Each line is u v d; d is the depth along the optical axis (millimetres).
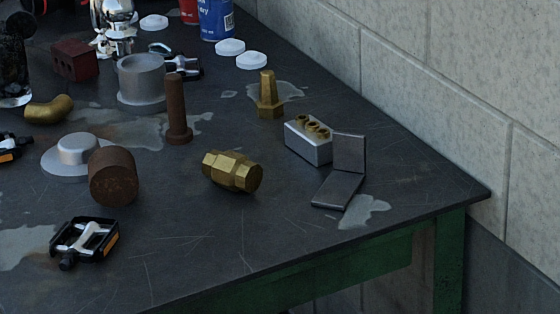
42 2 2115
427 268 1767
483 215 1566
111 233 1438
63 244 1450
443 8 1515
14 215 1524
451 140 1590
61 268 1391
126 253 1428
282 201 1522
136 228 1479
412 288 1837
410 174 1569
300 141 1614
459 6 1477
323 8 1851
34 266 1412
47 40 2067
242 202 1525
